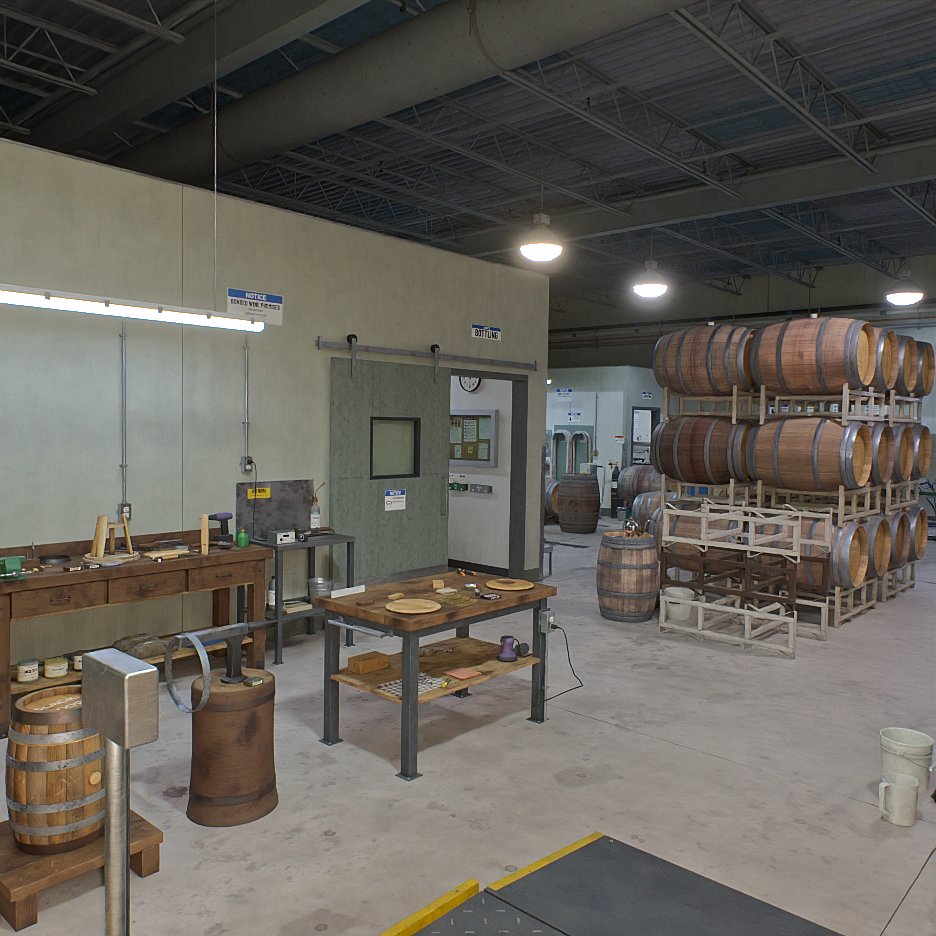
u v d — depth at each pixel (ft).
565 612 24.736
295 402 21.201
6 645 14.498
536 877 9.932
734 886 10.147
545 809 12.067
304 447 21.479
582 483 42.592
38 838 9.635
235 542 19.262
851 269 52.639
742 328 25.379
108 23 22.224
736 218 41.774
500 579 15.887
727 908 9.570
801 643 21.667
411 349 24.242
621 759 13.921
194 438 19.106
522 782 12.959
